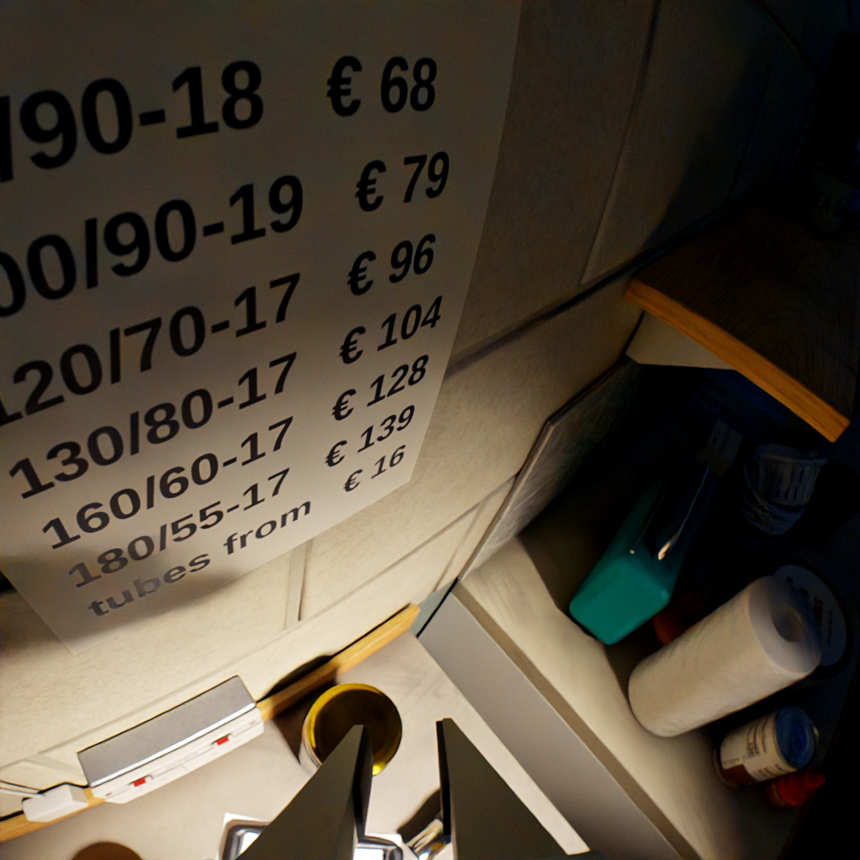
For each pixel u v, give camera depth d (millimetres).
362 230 144
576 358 341
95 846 390
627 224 258
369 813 400
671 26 164
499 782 82
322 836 78
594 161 195
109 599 197
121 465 153
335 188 130
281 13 92
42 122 85
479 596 568
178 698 339
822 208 377
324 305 155
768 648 256
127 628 221
